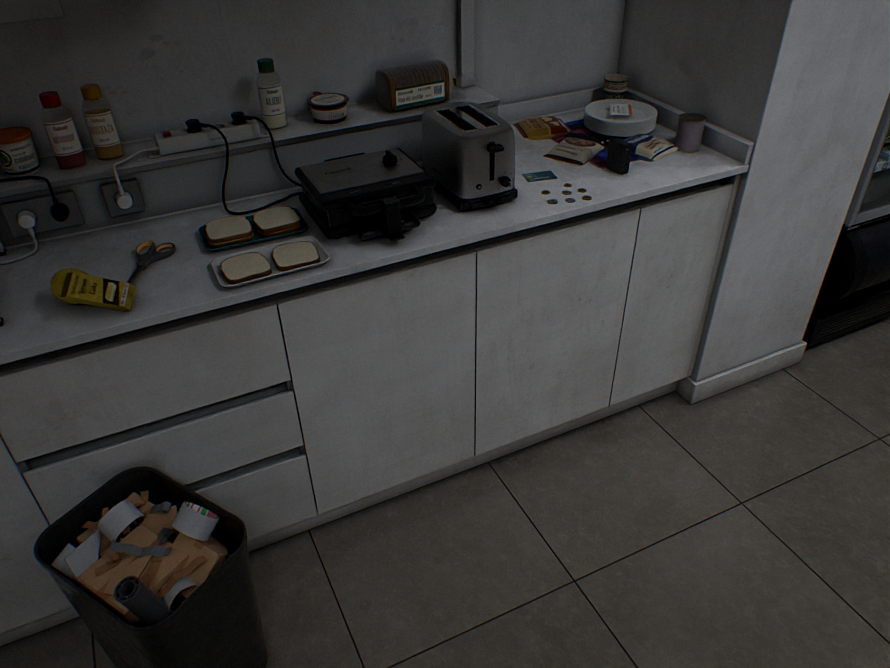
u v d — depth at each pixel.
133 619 1.366
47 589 1.710
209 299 1.472
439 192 1.864
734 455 2.276
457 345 1.874
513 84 2.218
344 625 1.826
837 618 1.814
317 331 1.650
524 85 2.238
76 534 1.537
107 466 1.596
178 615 1.327
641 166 1.972
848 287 2.441
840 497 2.130
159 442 1.623
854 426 2.371
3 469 1.486
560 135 2.133
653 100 2.234
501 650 1.763
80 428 1.514
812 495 2.138
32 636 1.820
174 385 1.559
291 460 1.835
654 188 1.856
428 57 2.048
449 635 1.799
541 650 1.761
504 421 2.132
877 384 2.539
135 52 1.715
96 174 1.660
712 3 1.929
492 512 2.111
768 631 1.789
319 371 1.717
